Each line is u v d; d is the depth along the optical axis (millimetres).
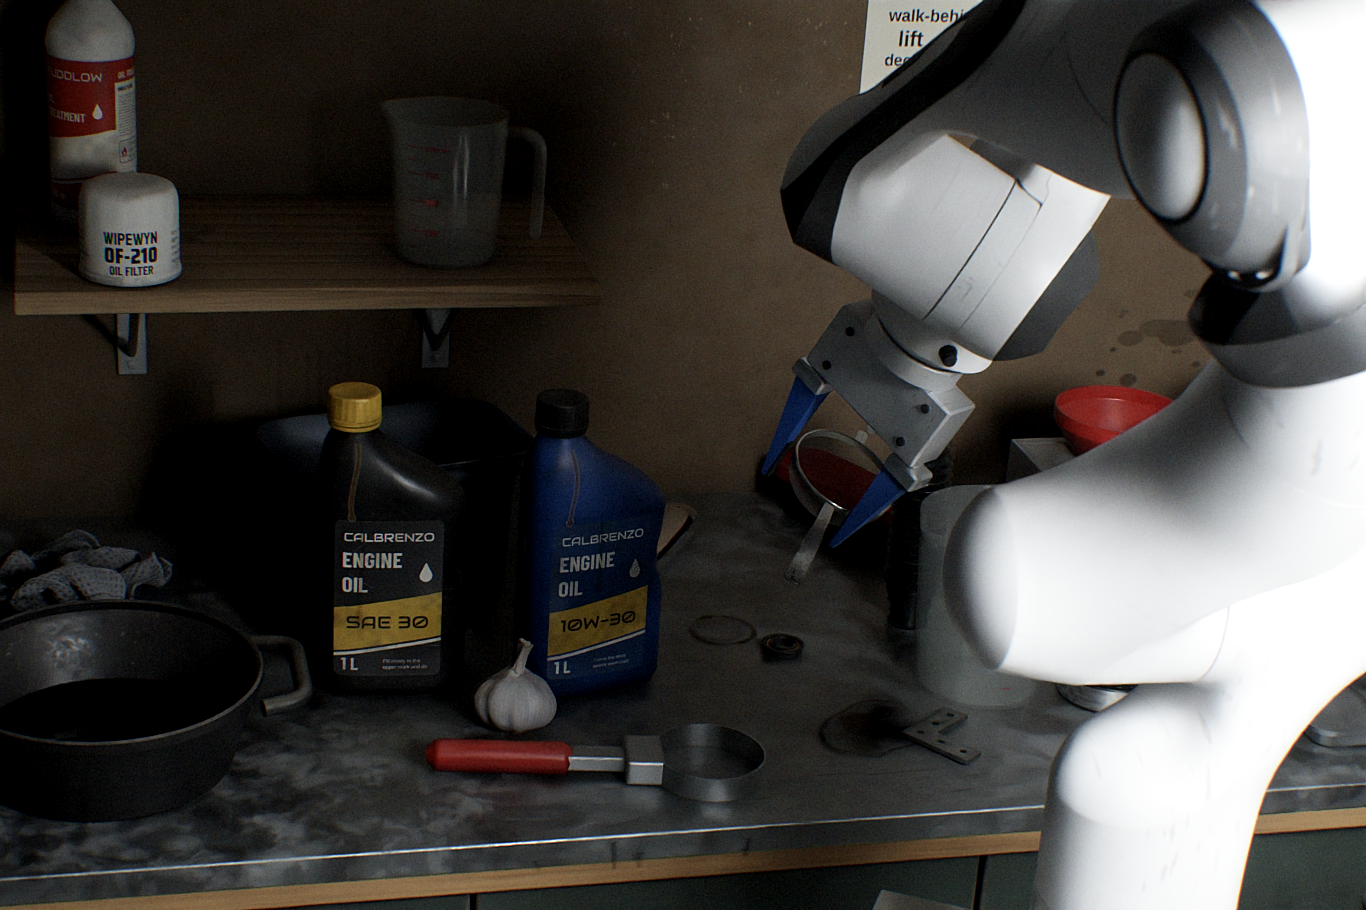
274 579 2020
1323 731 1845
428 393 2144
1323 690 1245
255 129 2015
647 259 2143
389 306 1839
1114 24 1091
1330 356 998
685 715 1847
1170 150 965
